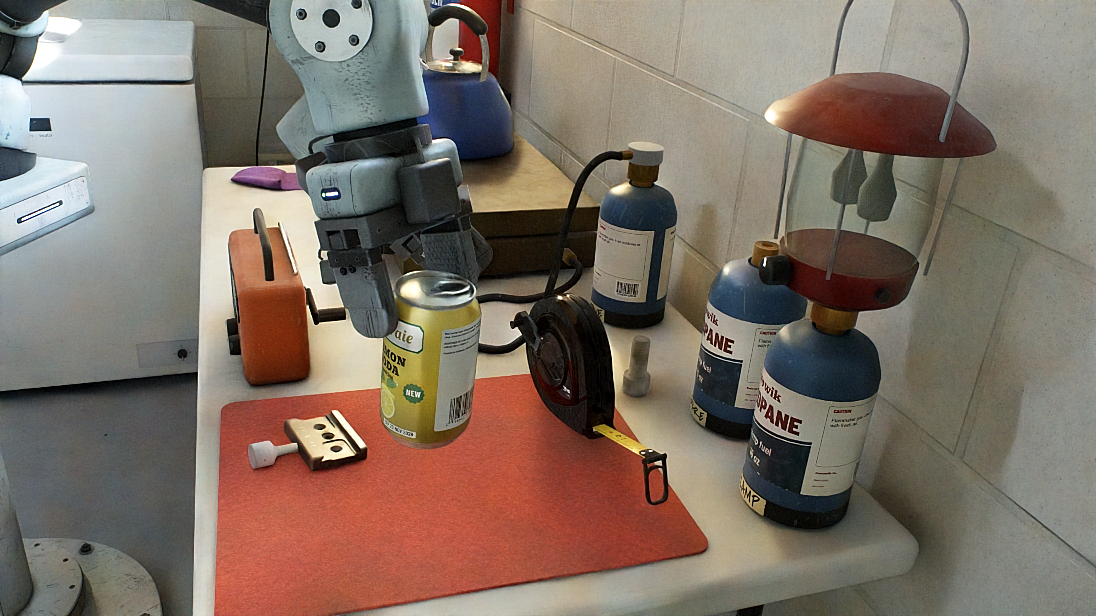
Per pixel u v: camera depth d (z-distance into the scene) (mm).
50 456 2020
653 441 900
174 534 1812
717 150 1109
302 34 532
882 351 849
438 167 561
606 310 1125
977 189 724
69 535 1790
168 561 1741
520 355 1047
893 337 833
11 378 2167
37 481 1937
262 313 906
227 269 1216
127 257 2133
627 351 1074
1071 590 671
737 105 1057
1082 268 639
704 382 912
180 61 1984
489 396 951
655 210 1065
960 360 757
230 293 1148
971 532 761
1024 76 673
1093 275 632
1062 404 665
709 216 1141
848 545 772
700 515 797
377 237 551
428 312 575
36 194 1228
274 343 924
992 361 724
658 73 1243
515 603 684
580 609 686
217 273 1202
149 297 2191
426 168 553
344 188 546
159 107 2014
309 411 902
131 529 1817
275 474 805
